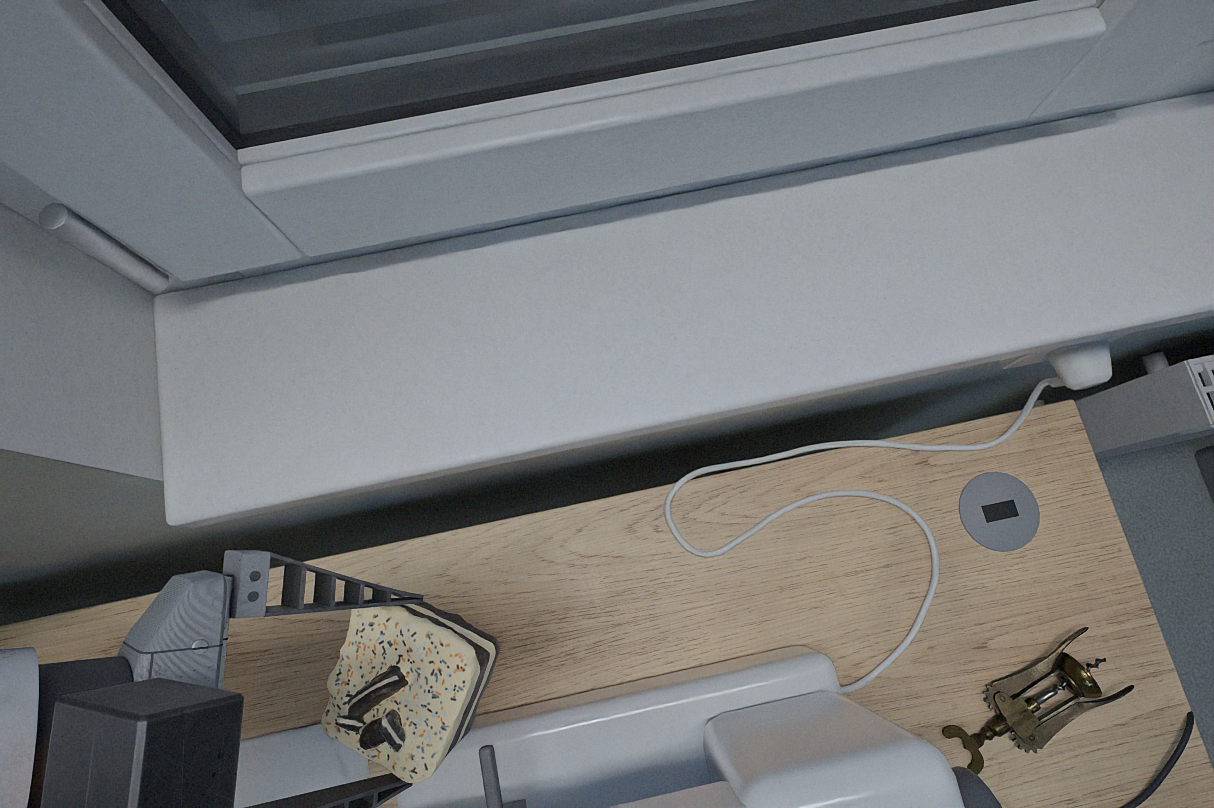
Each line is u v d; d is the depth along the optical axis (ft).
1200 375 2.240
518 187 1.318
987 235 1.554
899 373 1.488
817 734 1.384
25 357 1.151
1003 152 1.602
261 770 1.991
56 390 1.205
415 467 1.442
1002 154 1.601
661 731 1.753
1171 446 4.674
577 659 2.059
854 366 1.485
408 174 1.209
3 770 0.737
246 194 1.174
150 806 0.625
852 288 1.527
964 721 2.011
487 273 1.541
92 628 2.090
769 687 1.775
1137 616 2.075
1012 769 1.980
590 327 1.510
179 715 0.653
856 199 1.577
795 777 1.200
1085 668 2.042
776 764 1.255
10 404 1.102
